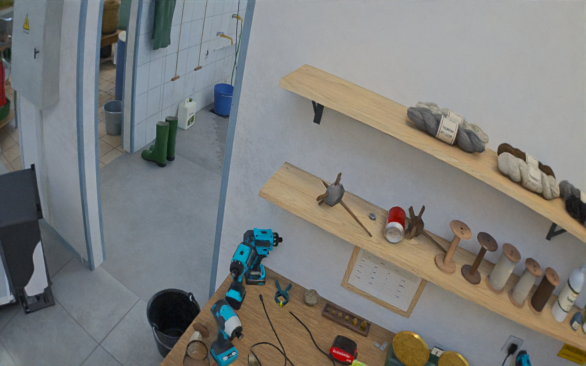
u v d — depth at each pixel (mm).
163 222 2881
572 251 1052
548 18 855
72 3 1567
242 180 1513
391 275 1384
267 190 1234
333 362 1300
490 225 1174
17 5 1587
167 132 3287
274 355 1290
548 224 1075
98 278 2286
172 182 3294
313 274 1540
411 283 1362
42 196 2258
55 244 2361
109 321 2069
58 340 1807
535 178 901
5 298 1648
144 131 3544
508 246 1068
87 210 2107
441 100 1108
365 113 1017
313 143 1335
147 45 3135
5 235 1523
